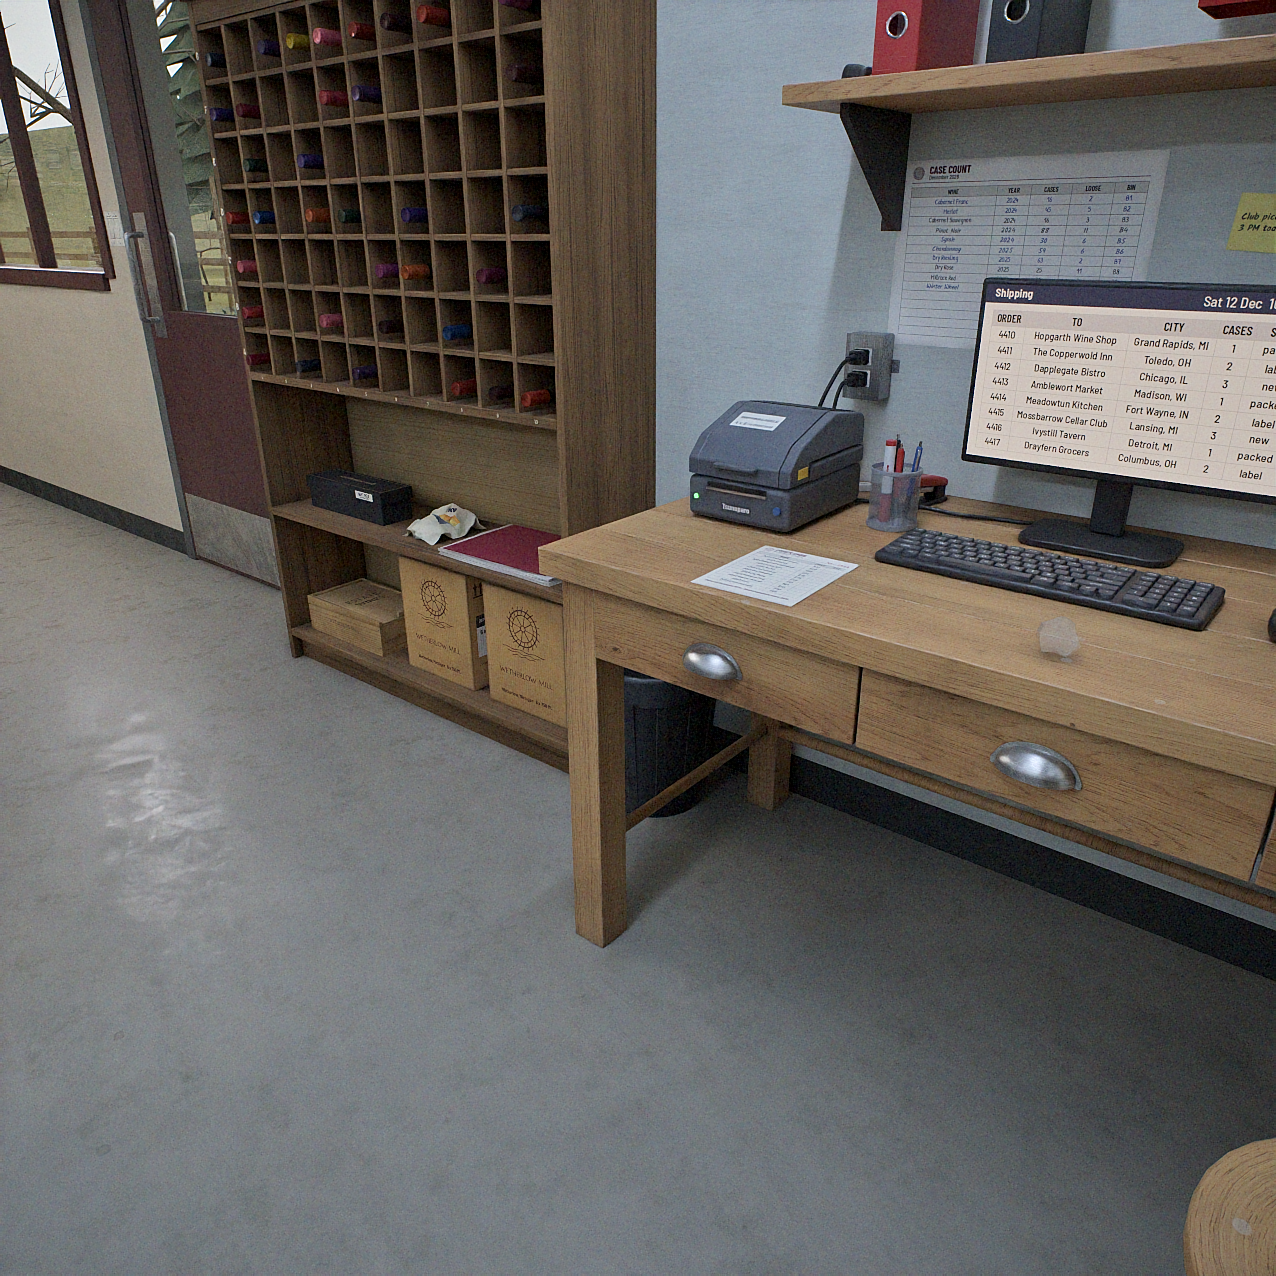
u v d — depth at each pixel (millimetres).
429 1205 1309
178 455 3667
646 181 1957
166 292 3352
